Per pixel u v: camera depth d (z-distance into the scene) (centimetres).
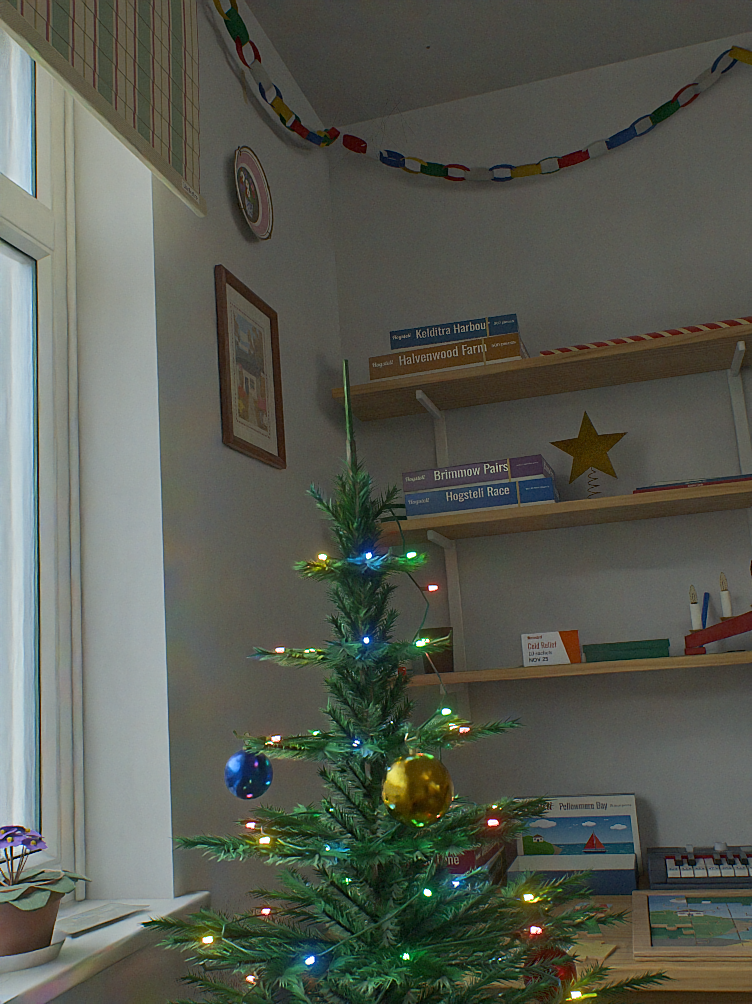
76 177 136.4
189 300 140.1
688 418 190.2
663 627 185.4
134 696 121.3
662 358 178.4
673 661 163.2
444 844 76.6
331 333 207.9
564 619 190.9
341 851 77.6
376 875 88.7
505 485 176.9
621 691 185.8
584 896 89.9
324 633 180.2
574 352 176.3
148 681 121.0
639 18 192.1
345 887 86.2
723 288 192.2
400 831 89.0
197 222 146.2
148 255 131.0
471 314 206.4
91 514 127.2
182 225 140.8
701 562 185.3
